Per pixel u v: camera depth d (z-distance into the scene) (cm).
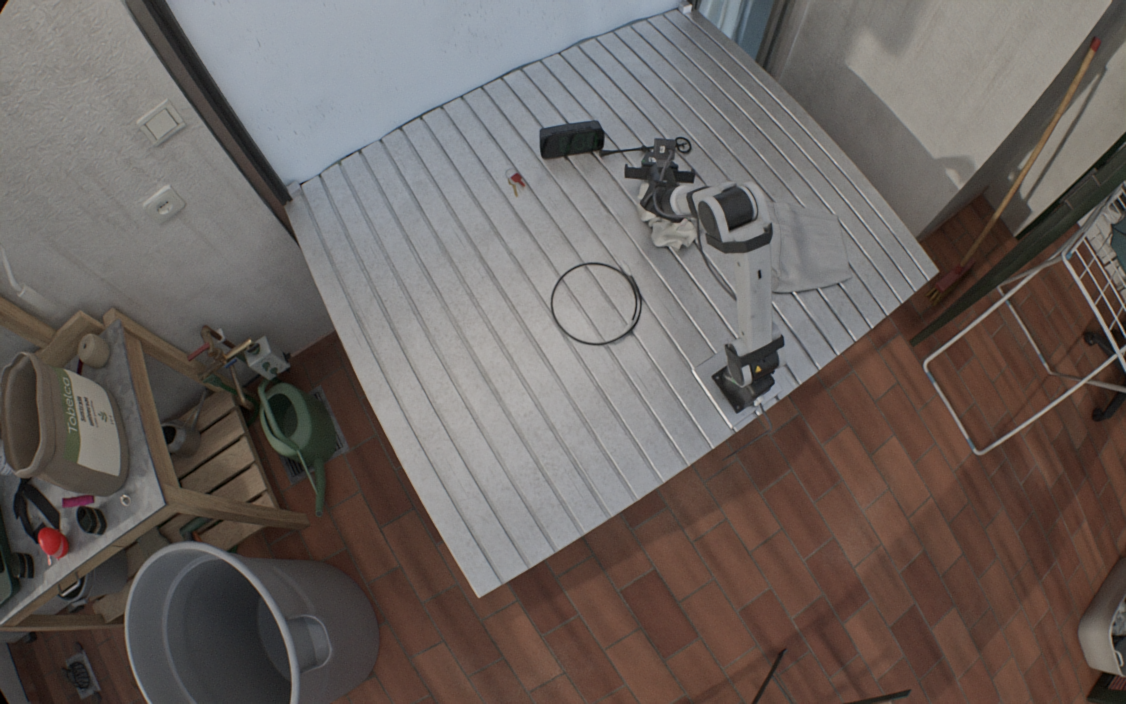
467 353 115.8
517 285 120.4
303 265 156.1
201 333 141.3
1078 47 90.8
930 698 156.8
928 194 176.4
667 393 113.3
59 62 60.0
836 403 193.0
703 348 116.2
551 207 126.3
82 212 88.4
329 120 119.0
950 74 138.3
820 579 173.9
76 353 108.8
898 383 195.2
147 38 72.1
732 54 143.0
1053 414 190.0
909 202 187.7
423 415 111.8
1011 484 181.5
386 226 125.2
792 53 199.2
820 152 132.5
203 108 95.1
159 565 110.9
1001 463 184.3
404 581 174.4
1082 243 218.4
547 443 110.3
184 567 121.4
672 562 176.9
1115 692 130.5
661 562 177.0
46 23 52.2
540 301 120.6
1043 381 194.8
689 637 169.0
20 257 81.8
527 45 135.0
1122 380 194.3
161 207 104.5
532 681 164.6
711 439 110.4
